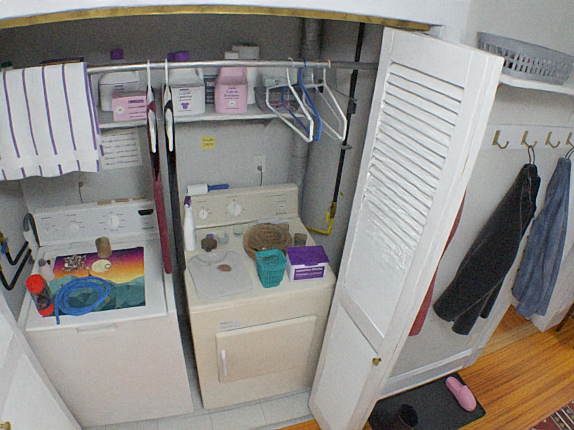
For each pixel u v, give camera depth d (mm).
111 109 1610
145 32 1589
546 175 1516
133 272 1640
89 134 1084
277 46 1822
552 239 1450
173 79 1517
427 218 992
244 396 2006
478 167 1330
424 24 1002
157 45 1640
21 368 1136
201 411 1994
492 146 1270
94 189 1917
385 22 967
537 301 1588
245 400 2034
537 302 1587
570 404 2027
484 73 741
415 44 911
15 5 620
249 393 2002
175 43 1662
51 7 651
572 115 1359
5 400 970
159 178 1105
